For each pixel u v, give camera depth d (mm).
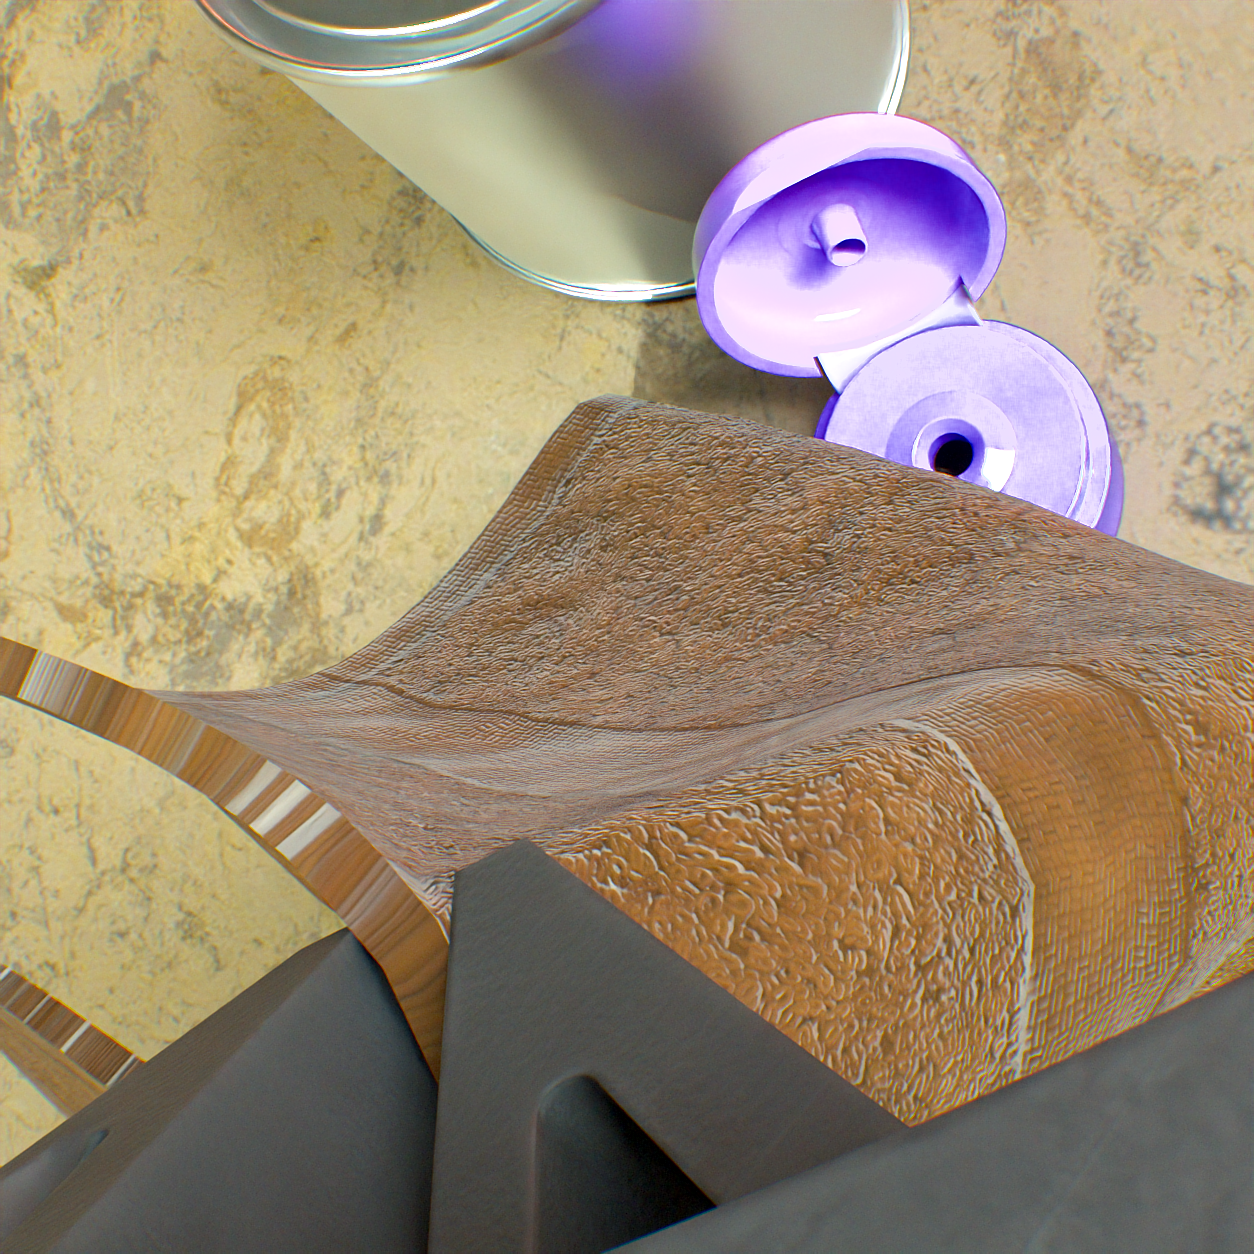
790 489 218
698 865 109
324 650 286
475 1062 82
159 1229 70
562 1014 81
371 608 285
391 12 211
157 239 312
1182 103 256
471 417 285
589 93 220
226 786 107
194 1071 81
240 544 295
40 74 329
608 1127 80
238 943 283
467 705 204
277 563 292
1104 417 238
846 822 119
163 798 292
